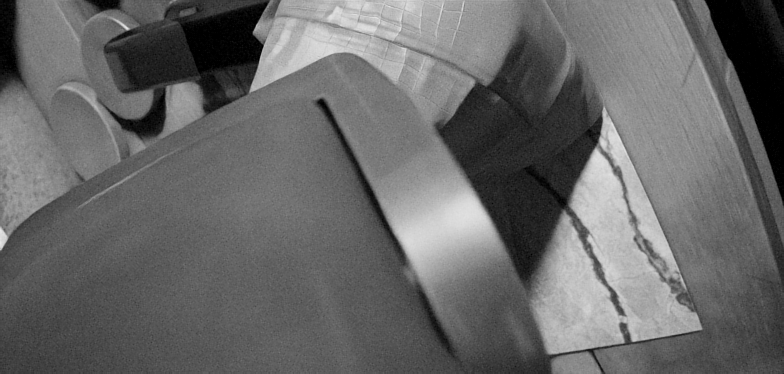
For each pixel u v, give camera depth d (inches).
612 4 11.41
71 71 20.70
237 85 16.99
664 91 11.83
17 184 22.13
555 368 17.34
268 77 7.93
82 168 22.75
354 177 2.81
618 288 14.78
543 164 13.98
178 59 13.46
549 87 10.11
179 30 13.07
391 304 2.36
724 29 33.09
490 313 2.98
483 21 8.47
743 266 12.91
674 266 13.72
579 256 14.83
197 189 2.73
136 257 2.29
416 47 8.07
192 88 18.07
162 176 3.08
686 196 12.77
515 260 15.81
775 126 34.42
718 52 16.81
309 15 8.21
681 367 15.22
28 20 20.50
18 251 3.09
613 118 12.68
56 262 2.63
